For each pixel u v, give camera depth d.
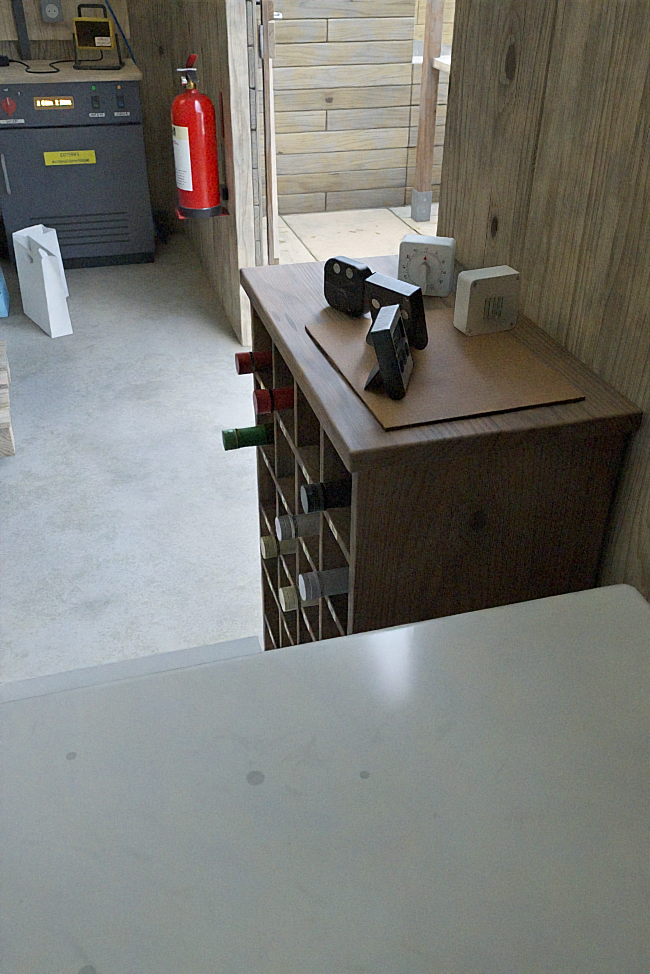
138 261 3.985
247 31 2.696
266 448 1.351
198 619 2.003
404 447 0.843
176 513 2.353
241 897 0.536
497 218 1.164
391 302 0.985
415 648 0.716
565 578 1.020
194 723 0.648
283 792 0.599
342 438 0.852
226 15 2.658
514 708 0.664
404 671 0.694
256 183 2.943
